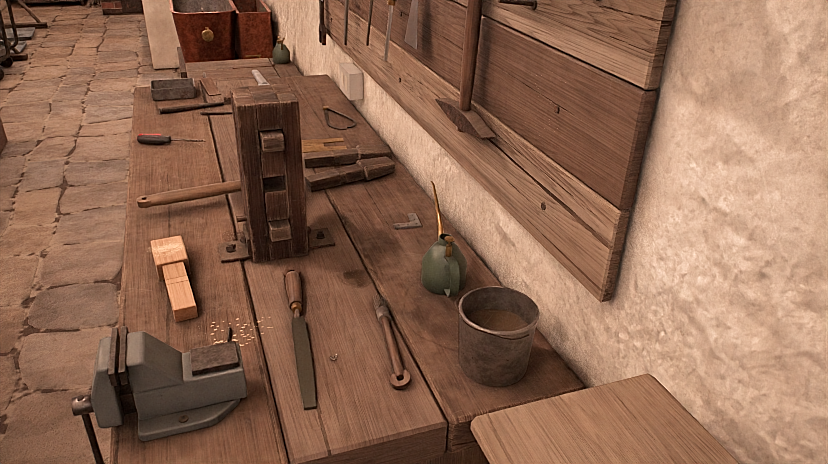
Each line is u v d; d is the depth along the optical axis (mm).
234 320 1124
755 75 645
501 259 1266
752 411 712
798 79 600
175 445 880
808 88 592
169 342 1068
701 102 717
